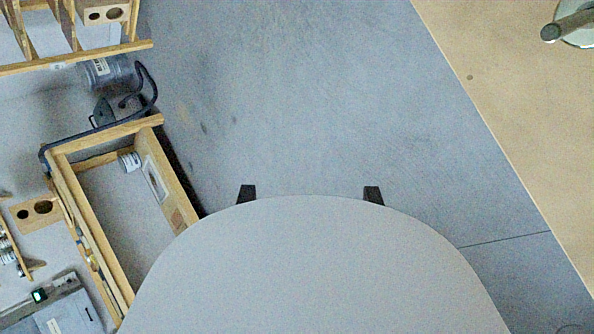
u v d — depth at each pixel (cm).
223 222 7.2
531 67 27.2
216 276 5.8
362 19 126.2
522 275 116.3
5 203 292.3
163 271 6.8
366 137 144.8
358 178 156.9
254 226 6.7
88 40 301.9
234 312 5.1
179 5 218.8
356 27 129.2
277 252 6.0
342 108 148.8
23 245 288.6
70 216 267.4
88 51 244.8
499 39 28.1
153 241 332.3
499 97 29.6
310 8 142.1
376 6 120.3
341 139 155.9
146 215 337.0
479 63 29.8
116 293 248.6
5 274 277.8
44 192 306.8
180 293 5.8
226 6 183.3
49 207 281.0
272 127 191.9
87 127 339.1
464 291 6.0
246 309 5.1
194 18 211.2
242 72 194.2
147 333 5.4
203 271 6.1
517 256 115.2
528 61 27.2
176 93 270.5
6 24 247.1
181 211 295.3
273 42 166.2
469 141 113.2
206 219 7.8
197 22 210.3
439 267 6.3
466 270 6.8
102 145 339.8
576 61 25.0
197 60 227.1
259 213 7.2
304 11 145.0
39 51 285.1
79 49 243.3
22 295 278.2
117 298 247.9
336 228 6.5
